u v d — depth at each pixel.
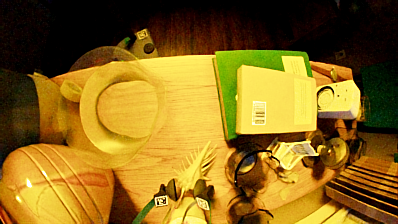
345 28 0.590
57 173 0.083
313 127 0.224
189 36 1.009
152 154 0.244
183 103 0.257
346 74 0.326
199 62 0.265
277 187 0.268
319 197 0.250
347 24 0.522
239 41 1.053
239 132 0.212
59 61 0.855
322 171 0.288
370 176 0.133
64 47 0.868
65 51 0.869
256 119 0.210
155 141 0.246
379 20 0.307
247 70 0.214
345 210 0.134
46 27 0.751
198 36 1.017
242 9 1.084
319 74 0.303
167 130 0.250
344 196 0.139
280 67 0.249
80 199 0.090
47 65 0.828
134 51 0.797
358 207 0.098
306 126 0.222
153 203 0.151
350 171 0.192
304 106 0.223
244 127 0.207
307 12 0.725
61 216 0.055
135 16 0.970
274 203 0.265
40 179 0.059
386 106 0.357
